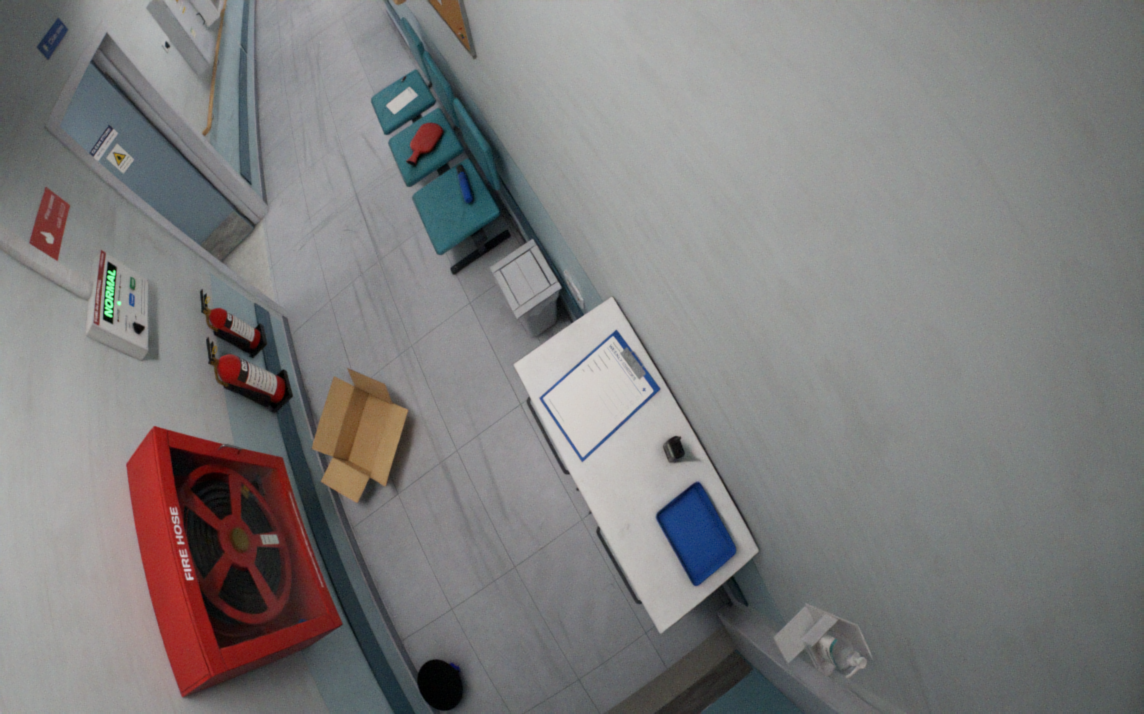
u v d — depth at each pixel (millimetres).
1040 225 174
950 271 284
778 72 358
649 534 1201
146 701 507
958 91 192
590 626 2052
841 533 695
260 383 1681
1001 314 243
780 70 354
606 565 2122
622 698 1958
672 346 1119
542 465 2241
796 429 708
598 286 1511
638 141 718
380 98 2338
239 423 1542
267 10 3656
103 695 380
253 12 3577
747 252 601
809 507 784
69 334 618
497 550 2144
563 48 753
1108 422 151
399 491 2213
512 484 2220
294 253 2586
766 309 628
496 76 1271
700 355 972
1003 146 178
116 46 847
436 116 2264
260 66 3260
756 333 692
